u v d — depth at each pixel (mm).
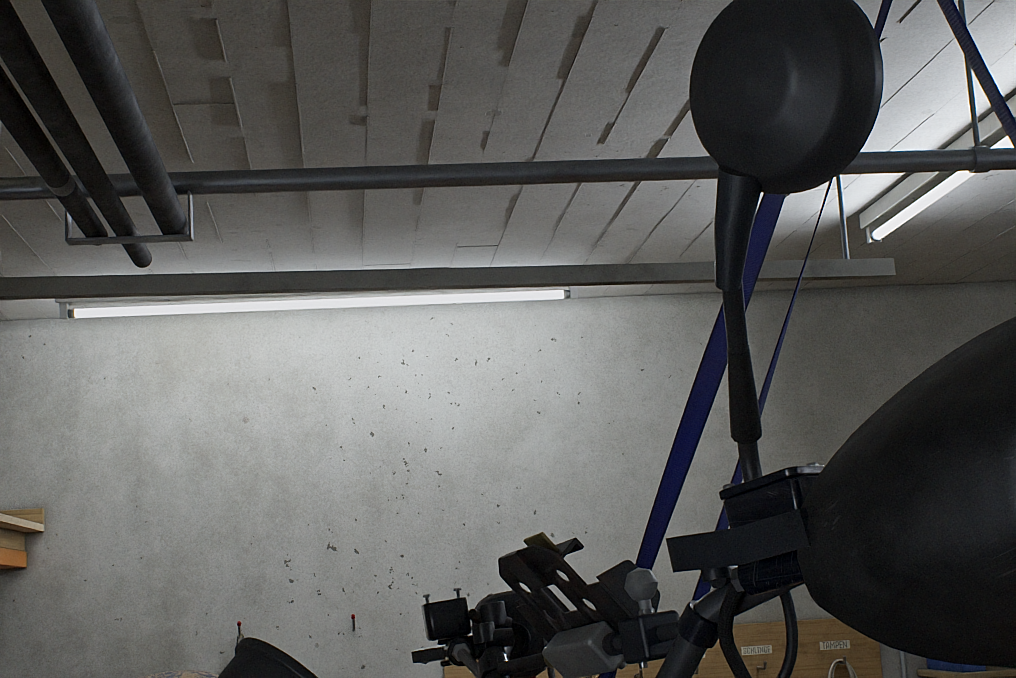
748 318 5170
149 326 4968
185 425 4926
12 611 4778
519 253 4396
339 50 2704
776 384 5141
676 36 2736
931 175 3642
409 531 4939
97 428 4897
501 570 1205
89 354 4934
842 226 2661
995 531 791
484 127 3199
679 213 4038
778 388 5139
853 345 5190
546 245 4315
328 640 4857
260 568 4874
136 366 4943
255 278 2463
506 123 3180
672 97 3077
